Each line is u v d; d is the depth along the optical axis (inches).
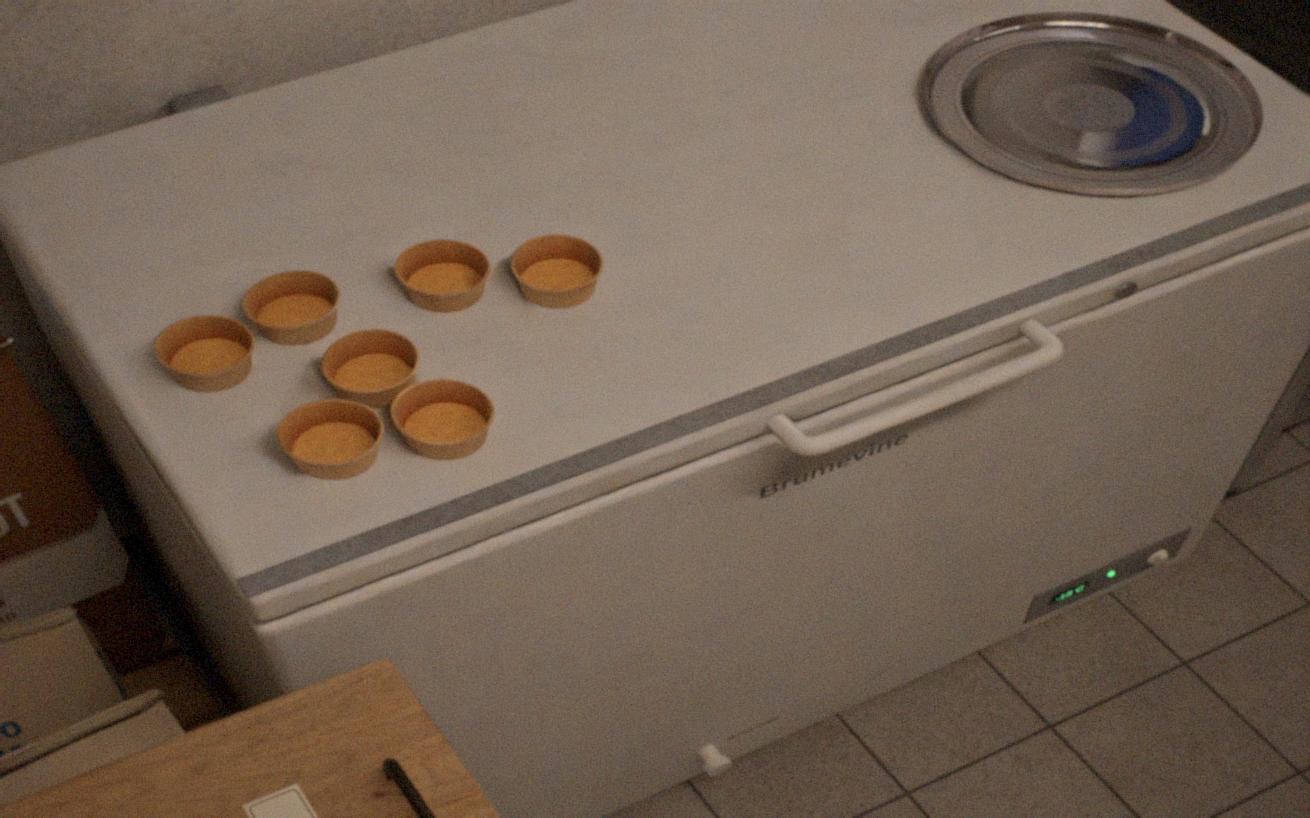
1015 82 65.96
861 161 62.80
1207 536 90.79
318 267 58.86
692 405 54.65
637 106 64.90
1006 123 64.26
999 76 66.21
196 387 54.69
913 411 55.46
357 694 51.12
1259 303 66.58
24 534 68.89
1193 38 68.11
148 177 62.02
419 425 53.66
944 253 59.49
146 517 71.04
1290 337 70.86
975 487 67.78
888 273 58.80
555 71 66.35
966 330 56.98
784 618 69.27
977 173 62.39
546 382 55.29
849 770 81.24
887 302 57.84
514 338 56.61
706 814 79.64
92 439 80.49
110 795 48.74
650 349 56.30
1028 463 68.36
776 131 63.94
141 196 61.32
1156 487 77.53
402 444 53.48
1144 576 87.27
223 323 55.59
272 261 59.05
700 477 56.44
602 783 74.53
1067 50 67.35
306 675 54.66
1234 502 92.36
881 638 76.33
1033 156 62.92
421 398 53.92
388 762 48.12
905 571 71.34
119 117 66.15
